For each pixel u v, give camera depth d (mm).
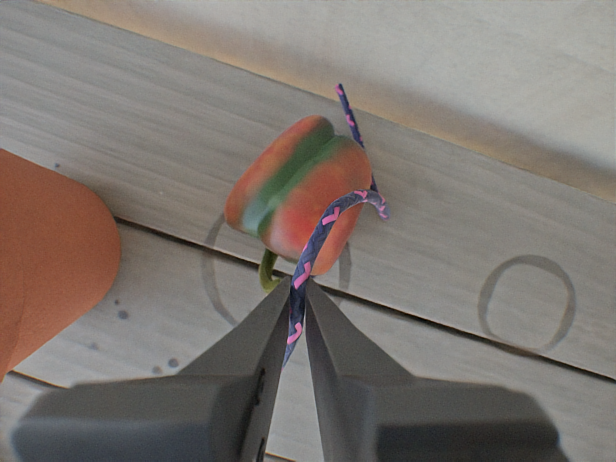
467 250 242
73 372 235
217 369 70
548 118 234
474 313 244
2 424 235
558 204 244
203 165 234
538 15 144
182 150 233
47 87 228
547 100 215
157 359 237
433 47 203
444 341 244
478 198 241
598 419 250
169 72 231
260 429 81
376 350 79
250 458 73
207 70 232
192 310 237
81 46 228
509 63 194
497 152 337
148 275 235
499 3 145
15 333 118
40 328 151
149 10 265
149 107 231
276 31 240
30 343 148
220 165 234
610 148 243
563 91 201
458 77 224
